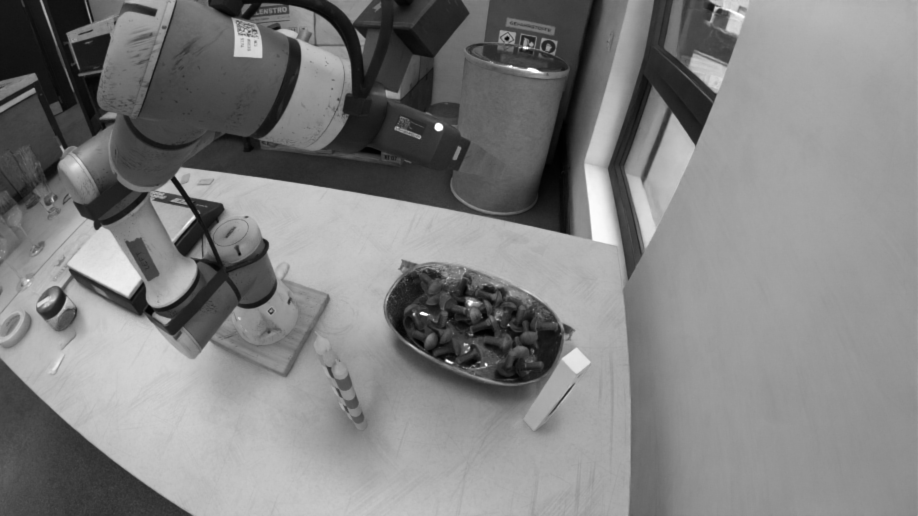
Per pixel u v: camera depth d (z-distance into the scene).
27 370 0.435
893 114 0.191
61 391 0.436
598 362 0.658
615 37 1.462
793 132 0.359
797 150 0.352
